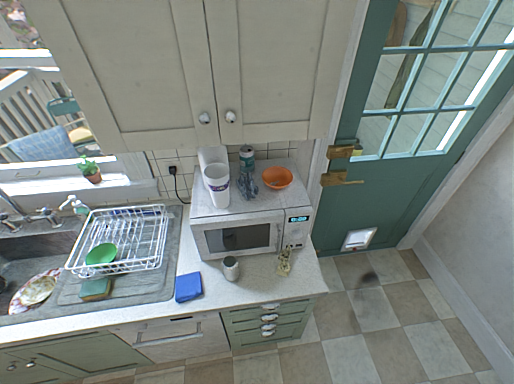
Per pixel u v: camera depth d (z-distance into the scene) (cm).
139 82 62.7
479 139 137.8
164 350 129.7
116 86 62.5
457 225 174.0
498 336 154.1
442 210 185.4
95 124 67.6
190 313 93.4
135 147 74.5
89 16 52.2
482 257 158.5
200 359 157.1
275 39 60.8
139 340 103.4
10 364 110.1
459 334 171.1
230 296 97.5
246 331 129.6
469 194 162.9
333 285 194.1
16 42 232.5
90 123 67.2
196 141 76.5
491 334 156.3
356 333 169.7
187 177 126.1
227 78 64.7
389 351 162.6
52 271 119.4
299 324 135.9
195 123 72.2
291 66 65.9
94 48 56.2
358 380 151.2
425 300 187.0
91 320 90.2
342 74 99.8
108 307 93.1
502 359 151.9
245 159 102.5
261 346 163.0
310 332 169.6
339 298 186.8
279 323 131.3
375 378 152.2
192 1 52.4
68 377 135.1
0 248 118.5
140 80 62.4
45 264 123.7
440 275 191.1
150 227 121.2
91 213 113.0
